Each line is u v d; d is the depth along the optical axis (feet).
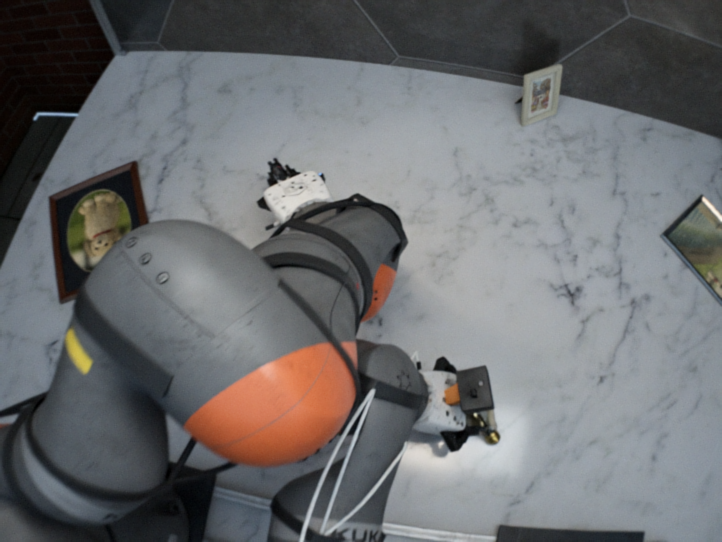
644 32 3.148
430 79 4.091
